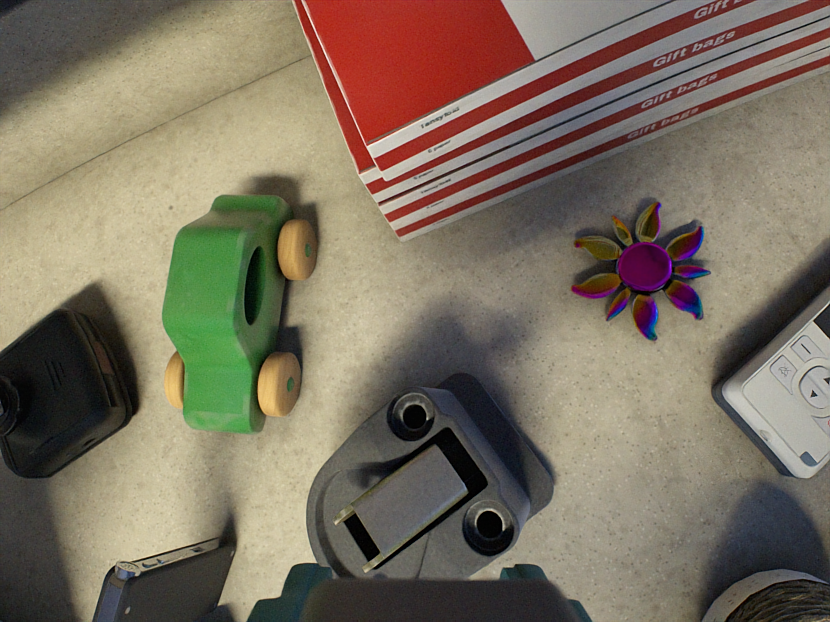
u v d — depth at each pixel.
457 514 0.220
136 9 0.285
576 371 0.296
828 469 0.266
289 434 0.313
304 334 0.324
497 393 0.300
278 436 0.314
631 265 0.288
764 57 0.267
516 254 0.314
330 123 0.351
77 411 0.299
